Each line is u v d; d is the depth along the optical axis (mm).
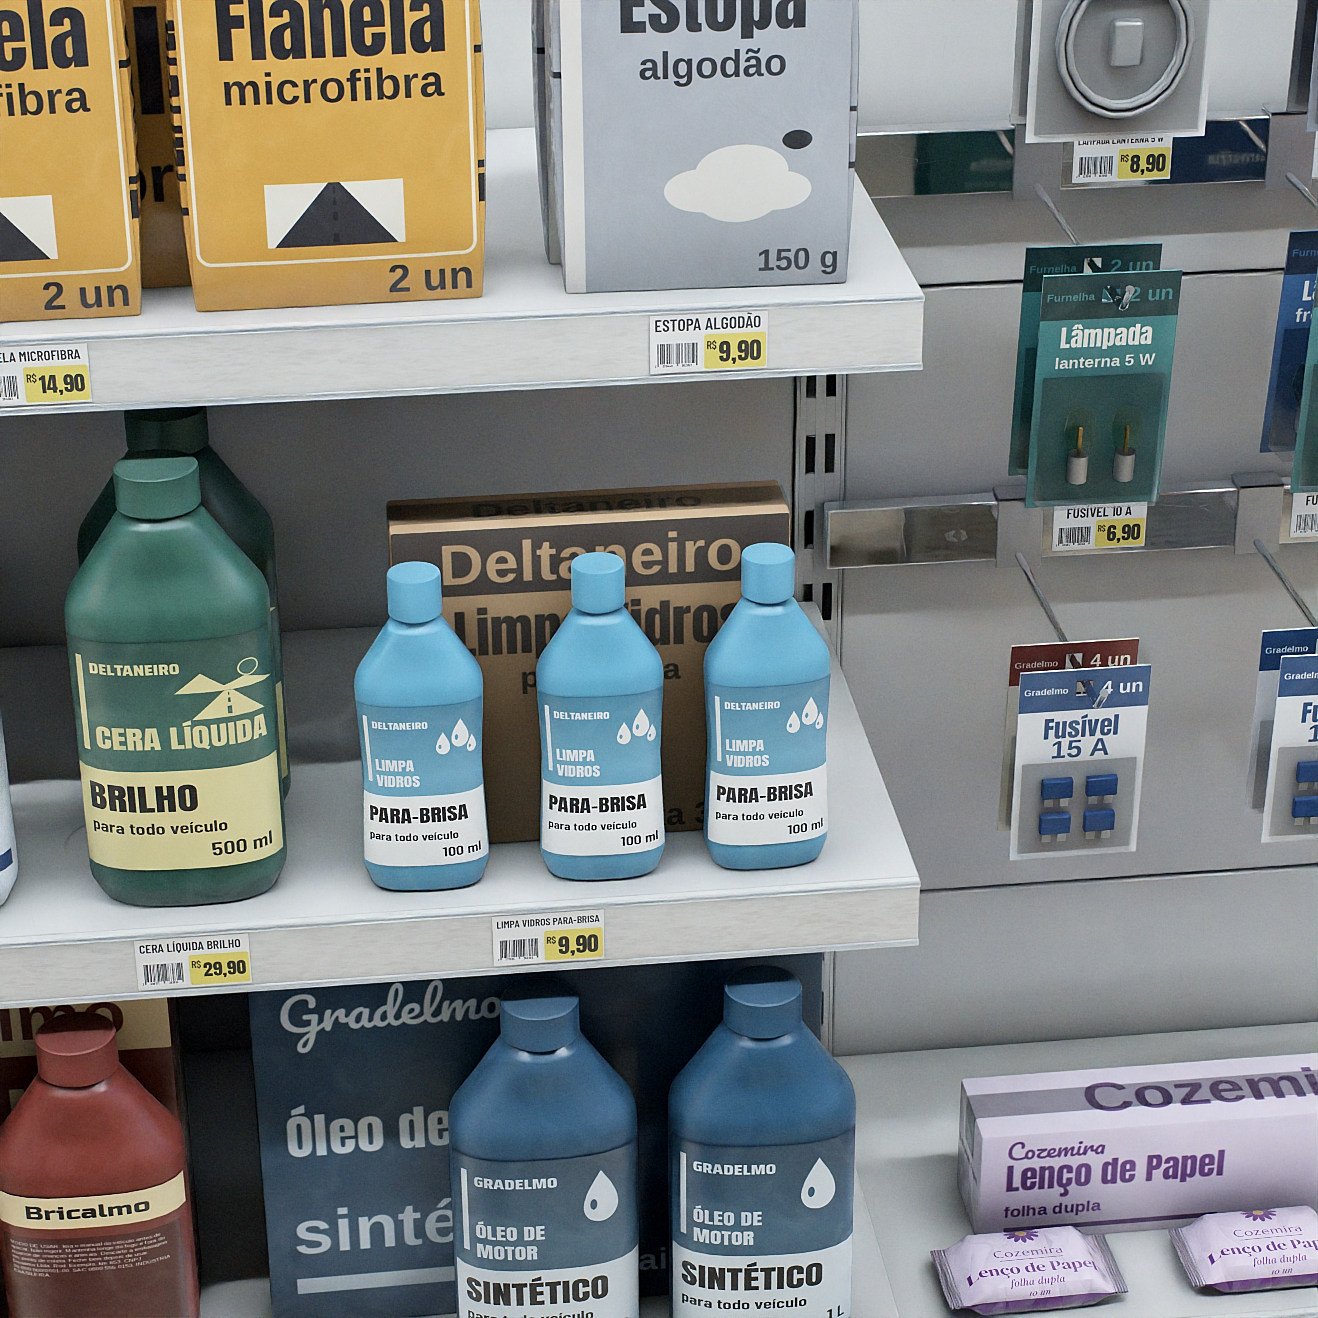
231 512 1622
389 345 1520
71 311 1516
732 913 1641
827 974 2078
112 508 1616
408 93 1487
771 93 1505
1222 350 1912
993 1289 1850
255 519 1631
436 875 1632
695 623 1637
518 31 1772
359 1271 1779
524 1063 1656
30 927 1611
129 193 1494
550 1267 1705
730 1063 1671
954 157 1808
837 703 1826
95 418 1845
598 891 1639
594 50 1490
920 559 1921
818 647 1607
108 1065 1633
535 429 1882
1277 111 1819
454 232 1524
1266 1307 1867
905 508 1905
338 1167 1745
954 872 2058
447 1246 1779
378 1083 1724
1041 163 1813
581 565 1577
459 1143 1677
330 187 1502
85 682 1568
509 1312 1717
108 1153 1642
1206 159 1827
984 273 1871
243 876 1621
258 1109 1722
